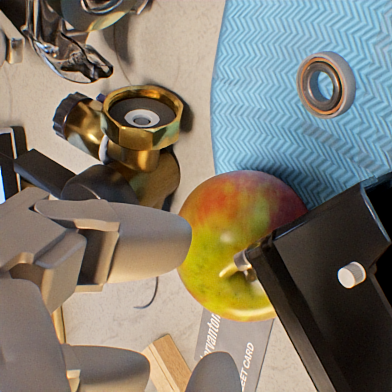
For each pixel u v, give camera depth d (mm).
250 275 408
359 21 375
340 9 381
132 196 477
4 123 669
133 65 516
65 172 504
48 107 609
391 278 372
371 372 314
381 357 307
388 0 359
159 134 463
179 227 277
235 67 445
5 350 191
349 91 385
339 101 392
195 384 252
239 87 447
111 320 632
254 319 419
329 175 417
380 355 307
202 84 472
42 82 605
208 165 489
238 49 439
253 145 452
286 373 492
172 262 279
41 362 193
